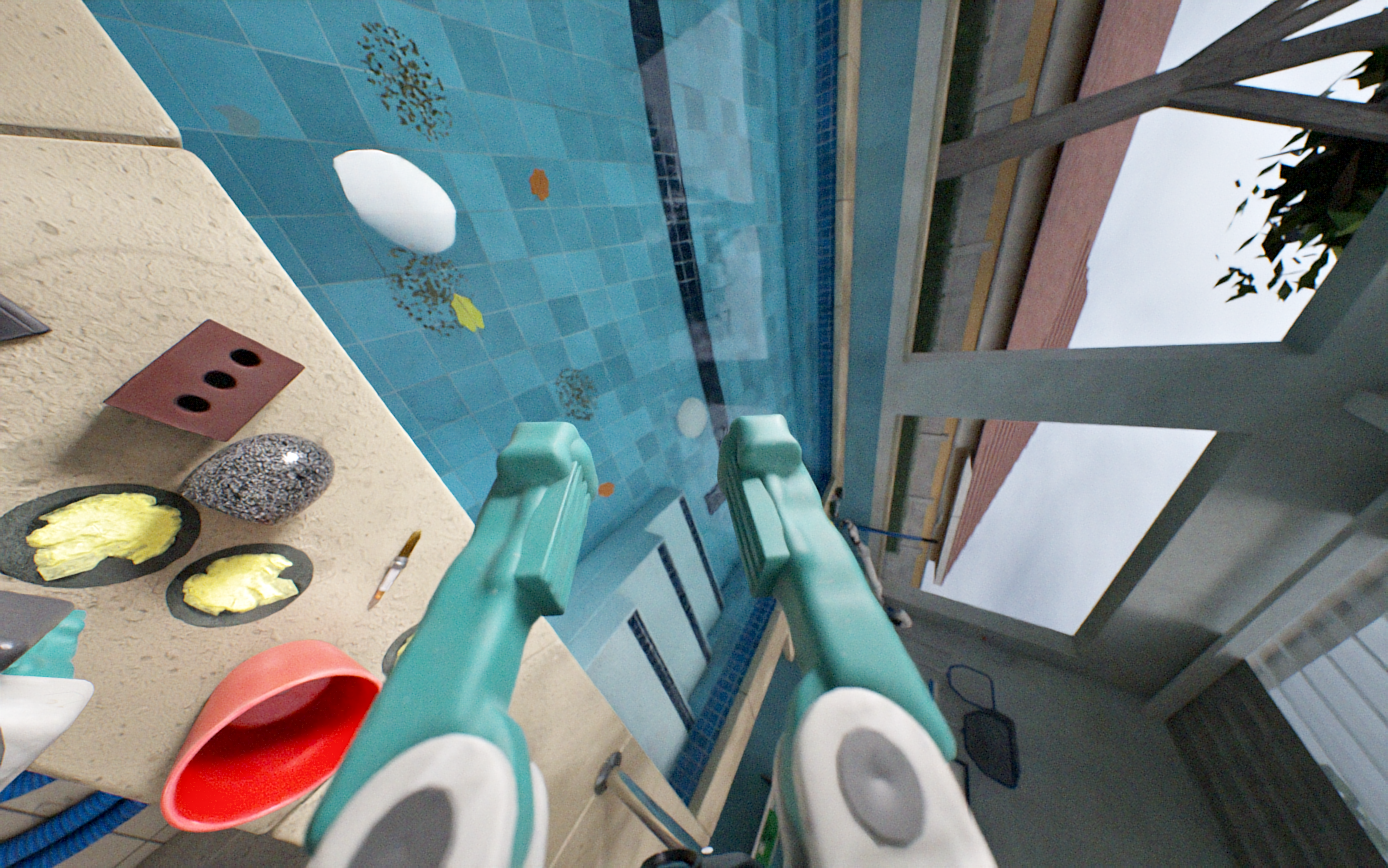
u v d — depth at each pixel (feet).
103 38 0.690
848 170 5.716
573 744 2.076
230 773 0.846
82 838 2.127
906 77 5.259
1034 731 8.329
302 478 0.863
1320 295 4.686
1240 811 6.205
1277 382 4.929
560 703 1.945
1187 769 7.331
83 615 0.482
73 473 0.721
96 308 0.718
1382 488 4.932
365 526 1.128
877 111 5.614
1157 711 7.967
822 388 7.871
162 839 2.452
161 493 0.808
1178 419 5.653
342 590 1.102
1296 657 5.704
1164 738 7.798
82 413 0.720
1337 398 4.732
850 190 6.011
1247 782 6.159
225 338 0.764
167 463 0.811
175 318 0.795
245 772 0.865
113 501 0.758
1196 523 6.231
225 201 0.831
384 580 1.165
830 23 4.856
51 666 0.419
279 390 0.840
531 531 0.201
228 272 0.846
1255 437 5.314
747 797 8.335
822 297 6.836
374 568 1.162
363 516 1.121
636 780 2.720
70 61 0.667
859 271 6.938
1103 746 7.881
